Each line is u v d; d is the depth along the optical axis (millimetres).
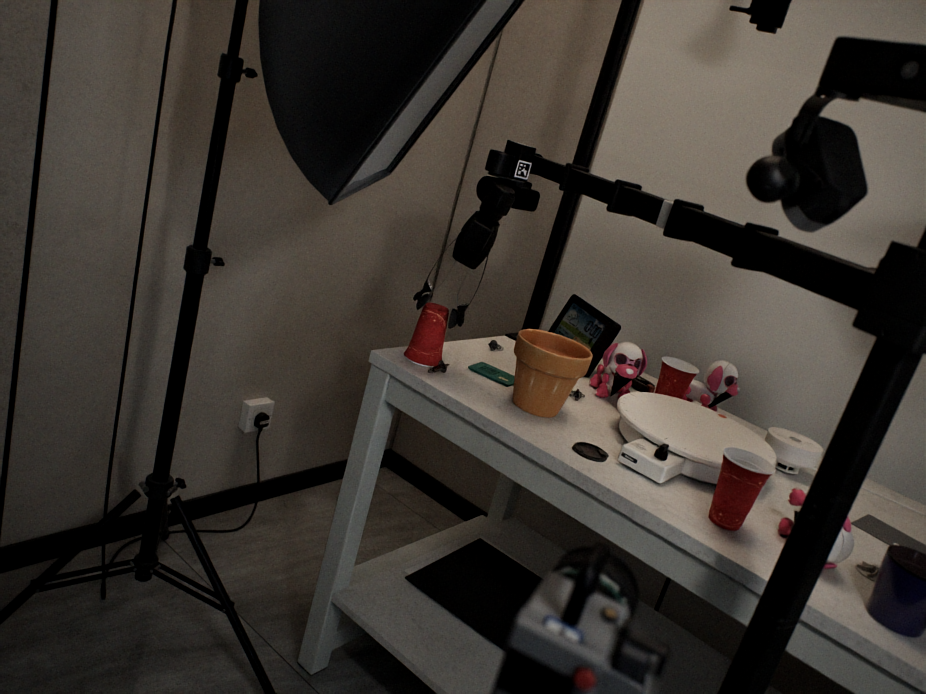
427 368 1512
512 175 1401
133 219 1676
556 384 1397
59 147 1504
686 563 1166
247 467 2229
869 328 825
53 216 1546
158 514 1590
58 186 1531
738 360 1874
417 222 2372
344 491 1606
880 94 776
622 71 2007
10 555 1752
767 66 1789
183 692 1584
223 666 1677
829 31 1705
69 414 1740
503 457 1360
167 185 1705
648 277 2001
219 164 1388
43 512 1787
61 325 1646
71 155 1527
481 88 2356
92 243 1628
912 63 752
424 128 1618
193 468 2077
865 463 859
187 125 1686
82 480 1832
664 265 1973
